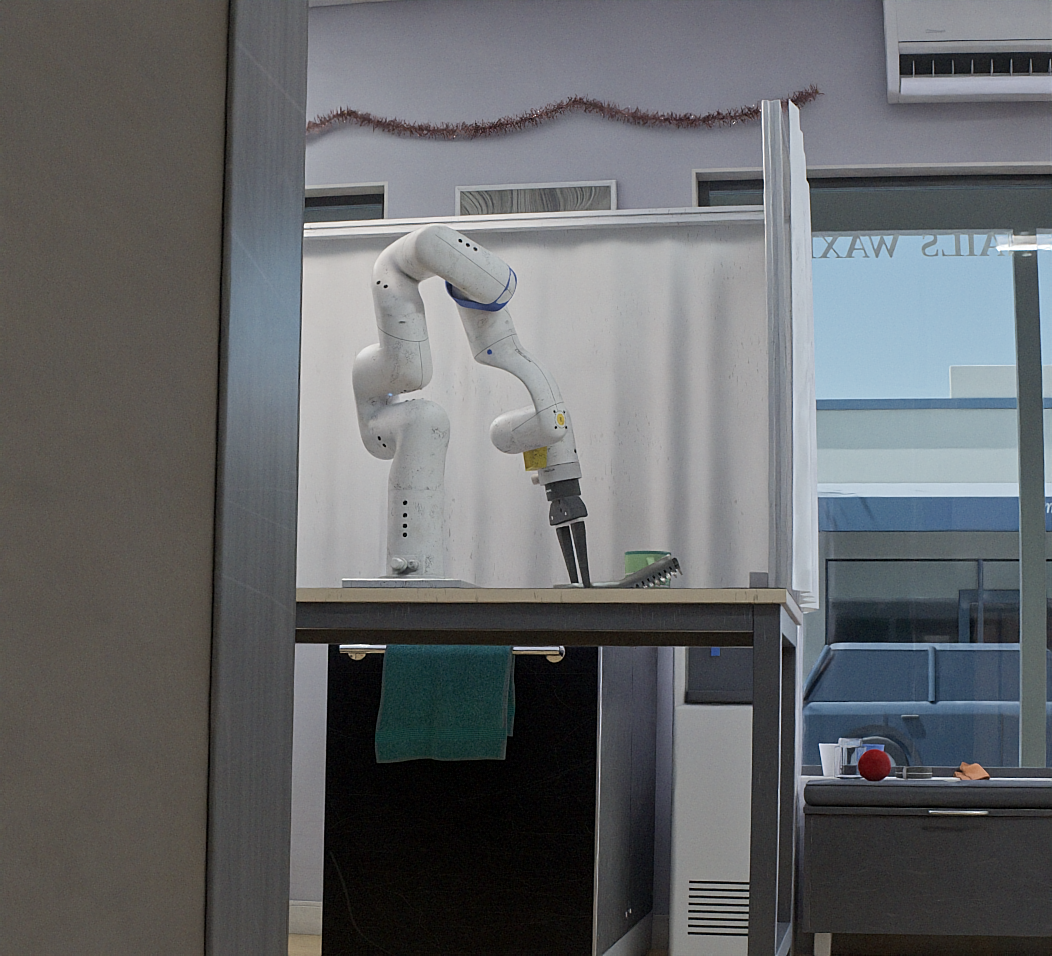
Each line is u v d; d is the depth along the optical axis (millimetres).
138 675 204
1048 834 4460
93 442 192
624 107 5339
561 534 3495
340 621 3284
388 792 4148
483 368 3979
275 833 247
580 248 3945
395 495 3339
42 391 180
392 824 4140
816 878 4605
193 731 220
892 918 4547
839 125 5170
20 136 174
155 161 208
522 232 3976
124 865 199
